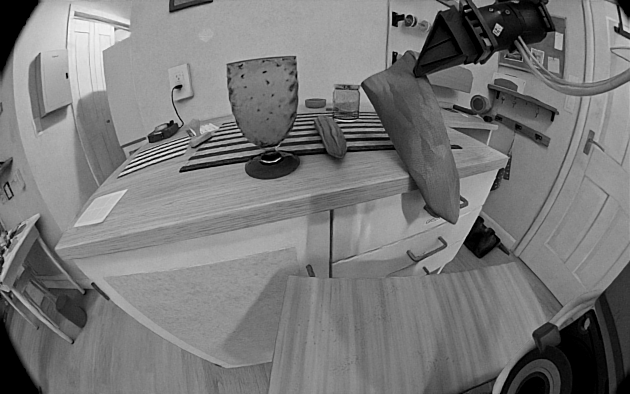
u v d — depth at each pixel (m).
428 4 0.555
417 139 0.226
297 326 0.165
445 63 0.176
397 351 0.140
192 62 0.471
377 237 0.317
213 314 0.292
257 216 0.200
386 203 0.278
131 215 0.170
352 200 0.234
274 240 0.243
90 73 0.585
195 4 0.344
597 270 0.356
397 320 0.167
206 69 0.507
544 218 0.815
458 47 0.159
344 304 0.186
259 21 0.476
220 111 0.610
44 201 0.293
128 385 0.314
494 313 0.151
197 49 0.453
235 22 0.449
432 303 0.178
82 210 0.167
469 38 0.140
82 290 0.582
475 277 0.197
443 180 0.226
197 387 0.477
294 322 0.168
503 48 0.131
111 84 0.698
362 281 0.209
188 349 0.365
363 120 0.475
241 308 0.306
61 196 0.450
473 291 0.182
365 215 0.276
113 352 0.416
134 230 0.151
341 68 0.671
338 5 0.513
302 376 0.124
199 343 0.352
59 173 0.432
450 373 0.111
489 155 0.339
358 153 0.303
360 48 0.642
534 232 0.893
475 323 0.148
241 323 0.339
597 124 0.322
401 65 0.221
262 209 0.198
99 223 0.150
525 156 0.909
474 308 0.163
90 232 0.134
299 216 0.220
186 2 0.322
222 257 0.229
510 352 0.106
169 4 0.295
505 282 0.181
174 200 0.198
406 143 0.242
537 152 0.810
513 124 0.928
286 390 0.112
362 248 0.319
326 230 0.265
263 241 0.238
